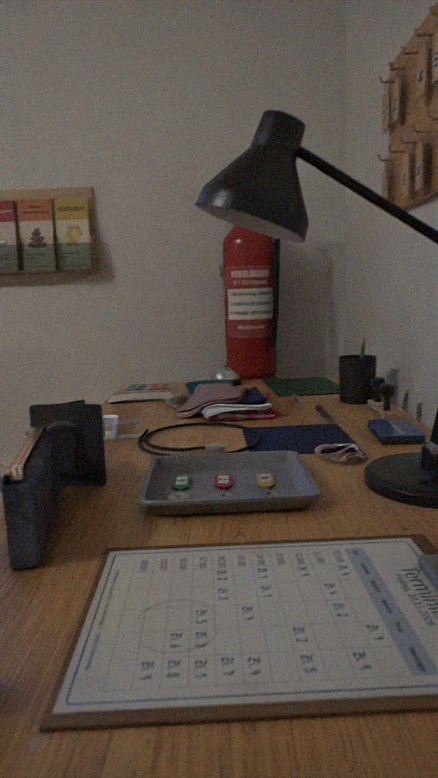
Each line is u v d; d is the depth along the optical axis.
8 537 0.512
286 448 0.877
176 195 1.663
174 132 1.632
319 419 1.063
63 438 0.716
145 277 1.705
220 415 1.075
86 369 1.755
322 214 1.669
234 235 1.544
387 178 1.135
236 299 1.565
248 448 0.876
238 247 1.536
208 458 0.785
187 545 0.550
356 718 0.328
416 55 0.990
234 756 0.304
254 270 1.540
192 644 0.395
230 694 0.345
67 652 0.392
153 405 1.249
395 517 0.607
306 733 0.318
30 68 1.605
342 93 1.610
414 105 1.008
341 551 0.525
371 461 0.752
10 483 0.533
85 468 0.725
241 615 0.428
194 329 1.731
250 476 0.746
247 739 0.315
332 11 1.573
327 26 1.580
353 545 0.536
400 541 0.541
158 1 1.572
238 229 1.550
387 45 1.206
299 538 0.564
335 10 1.573
